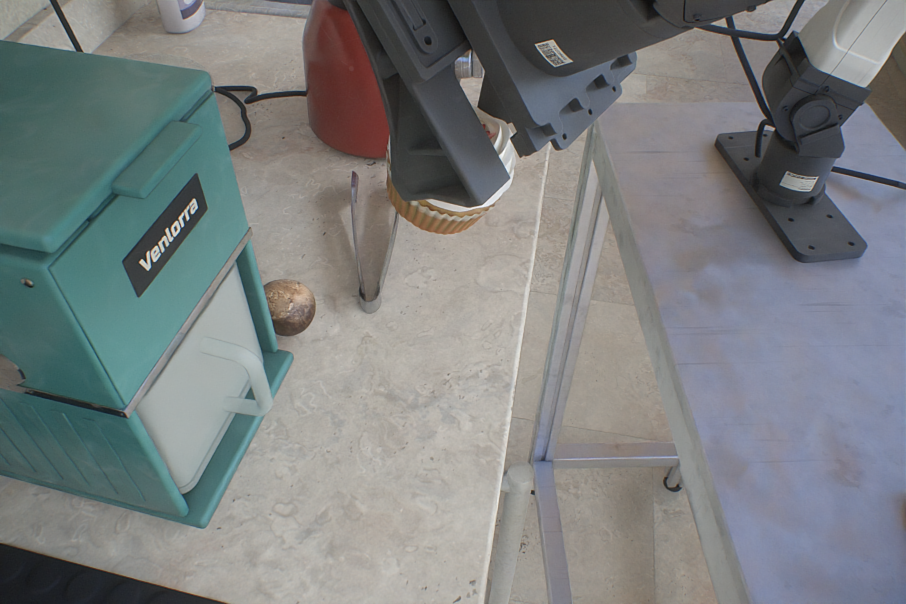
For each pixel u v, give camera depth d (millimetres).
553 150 2319
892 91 2597
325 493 489
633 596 1331
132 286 351
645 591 1337
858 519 482
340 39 669
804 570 458
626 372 1694
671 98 2548
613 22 226
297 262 647
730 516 483
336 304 611
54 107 351
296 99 838
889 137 800
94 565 453
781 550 467
